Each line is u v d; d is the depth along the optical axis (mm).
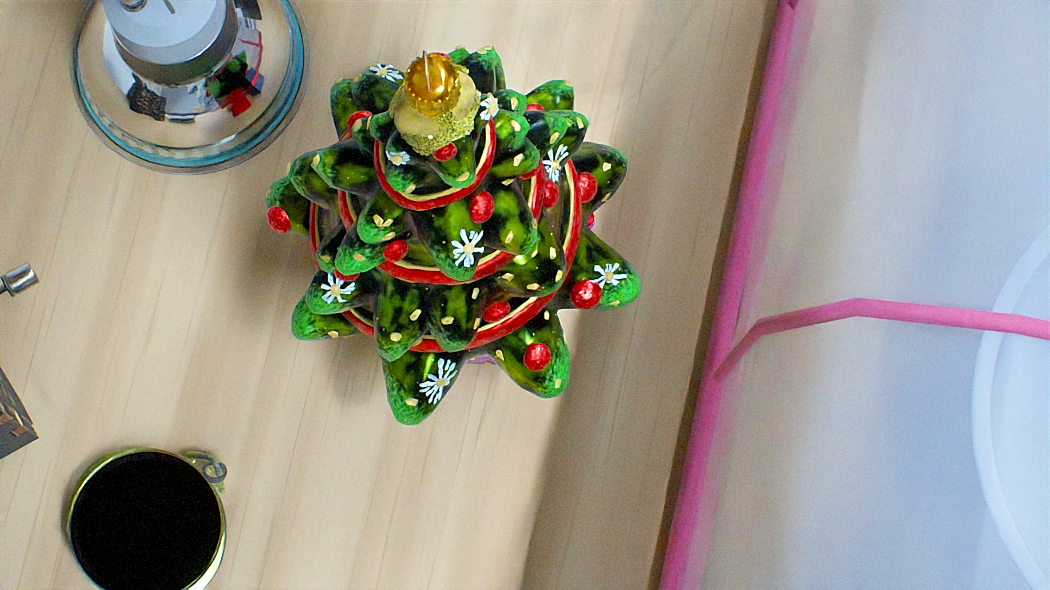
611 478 563
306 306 532
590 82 586
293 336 570
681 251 576
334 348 570
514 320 515
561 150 507
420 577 557
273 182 579
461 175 451
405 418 529
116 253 575
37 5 590
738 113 584
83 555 550
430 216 469
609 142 582
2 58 587
